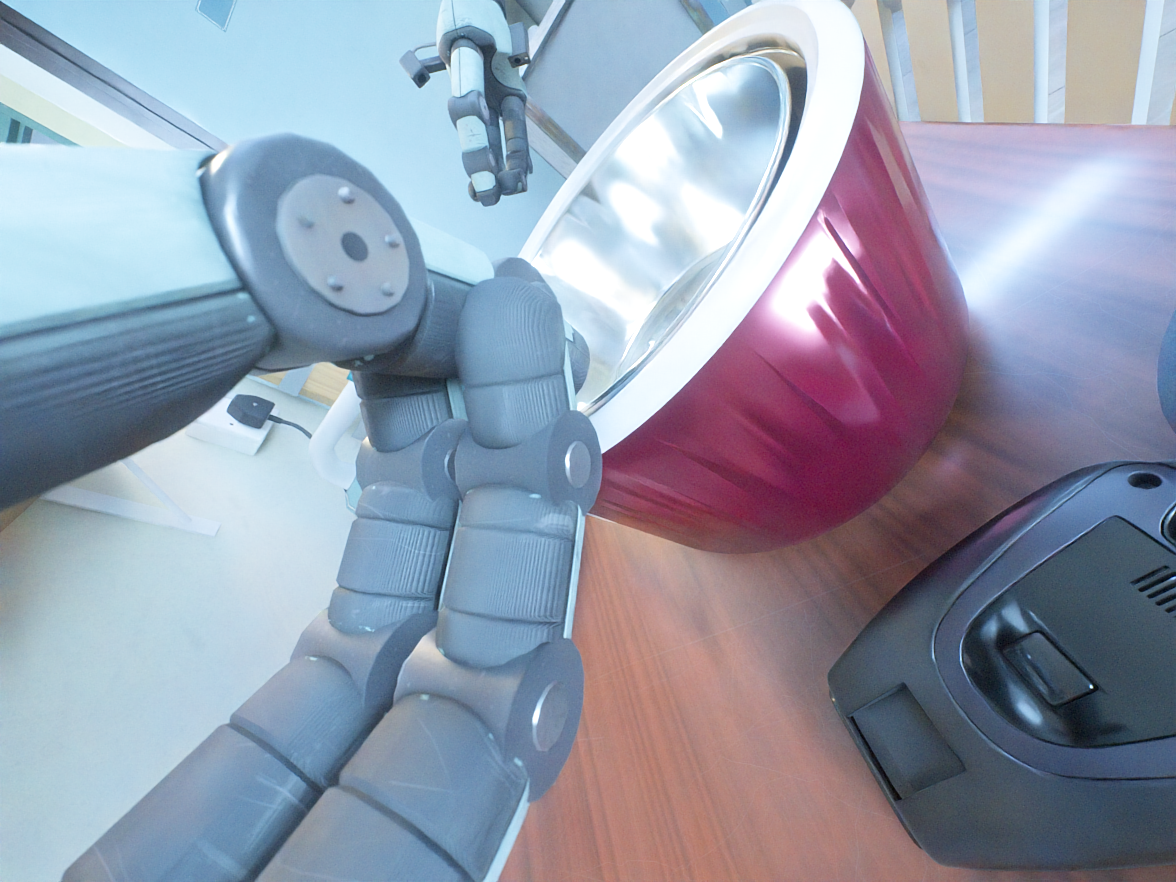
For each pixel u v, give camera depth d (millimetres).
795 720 162
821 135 93
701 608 211
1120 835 87
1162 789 85
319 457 580
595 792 213
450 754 57
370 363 69
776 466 131
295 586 555
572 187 238
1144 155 153
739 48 157
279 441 705
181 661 433
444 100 1524
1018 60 243
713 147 199
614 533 282
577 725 76
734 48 159
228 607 492
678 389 102
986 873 114
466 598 70
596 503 146
